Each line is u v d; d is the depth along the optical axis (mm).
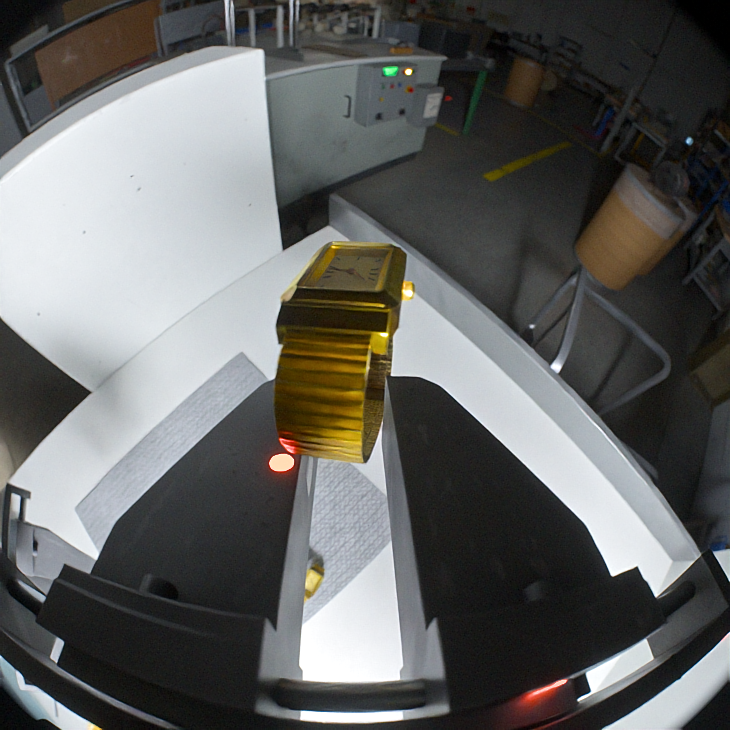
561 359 724
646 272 2135
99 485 359
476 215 2207
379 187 2242
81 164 205
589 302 1962
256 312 507
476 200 2301
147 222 327
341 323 53
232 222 437
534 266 2037
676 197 1312
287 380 50
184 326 486
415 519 53
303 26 1808
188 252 414
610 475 417
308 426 51
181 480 58
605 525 395
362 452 54
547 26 6013
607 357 1772
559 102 4837
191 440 408
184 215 364
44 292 260
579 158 3216
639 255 1658
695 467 1468
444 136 2806
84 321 339
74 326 328
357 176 2211
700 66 2760
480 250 2035
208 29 1724
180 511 51
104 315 363
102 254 303
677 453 1510
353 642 316
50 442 372
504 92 3951
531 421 466
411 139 2224
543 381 438
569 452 447
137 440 400
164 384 442
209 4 1467
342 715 261
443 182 2364
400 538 61
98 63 1569
